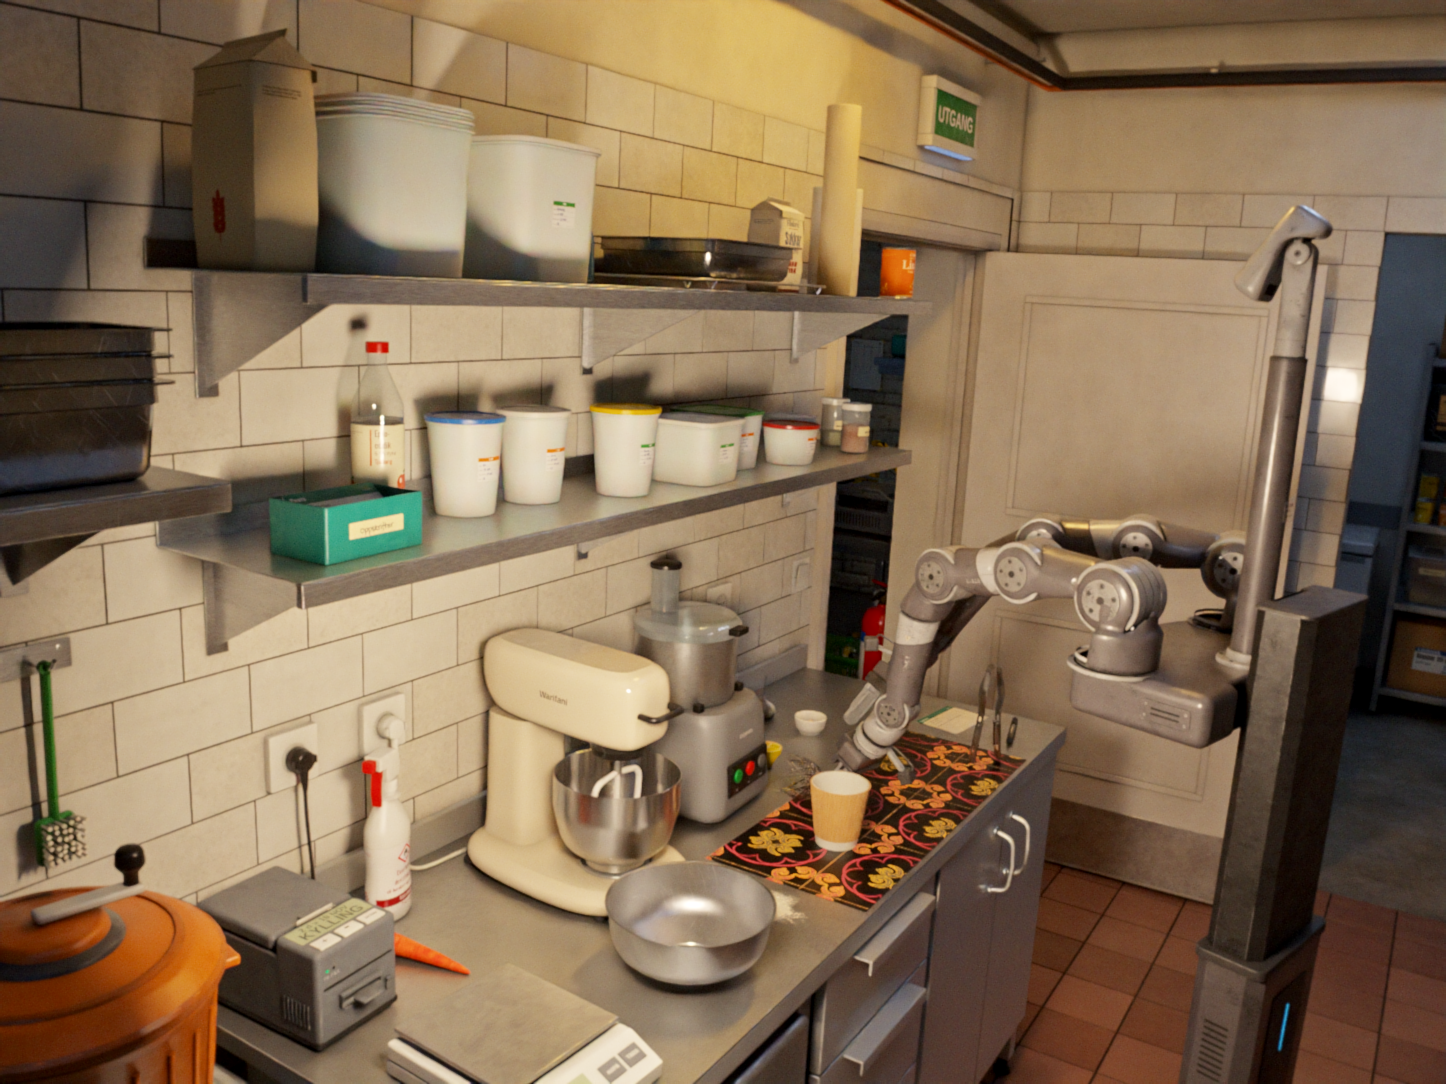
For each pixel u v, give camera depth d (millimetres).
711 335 2472
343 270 1431
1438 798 4652
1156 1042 3016
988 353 3824
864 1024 1906
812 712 2616
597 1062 1385
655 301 1780
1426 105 3283
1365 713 5642
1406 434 5771
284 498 1444
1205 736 1632
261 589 1495
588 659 1825
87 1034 1051
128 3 1334
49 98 1277
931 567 1940
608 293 1682
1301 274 1658
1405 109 3312
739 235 2505
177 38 1394
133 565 1450
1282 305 1682
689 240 1955
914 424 4106
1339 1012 3171
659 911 1750
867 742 2094
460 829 2015
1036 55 3814
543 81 1935
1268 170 3529
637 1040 1435
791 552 2918
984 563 1870
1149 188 3720
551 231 1654
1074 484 3749
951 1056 2353
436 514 1745
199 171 1349
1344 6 3217
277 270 1337
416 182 1431
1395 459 5813
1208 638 1919
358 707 1798
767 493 2196
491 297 1486
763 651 2871
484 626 2014
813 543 3010
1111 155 3766
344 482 1714
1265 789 1680
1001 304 3778
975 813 2217
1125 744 3792
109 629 1435
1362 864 4057
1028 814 2558
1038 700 3917
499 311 1932
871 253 7149
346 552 1433
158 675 1502
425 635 1899
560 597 2178
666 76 2224
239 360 1452
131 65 1350
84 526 1080
